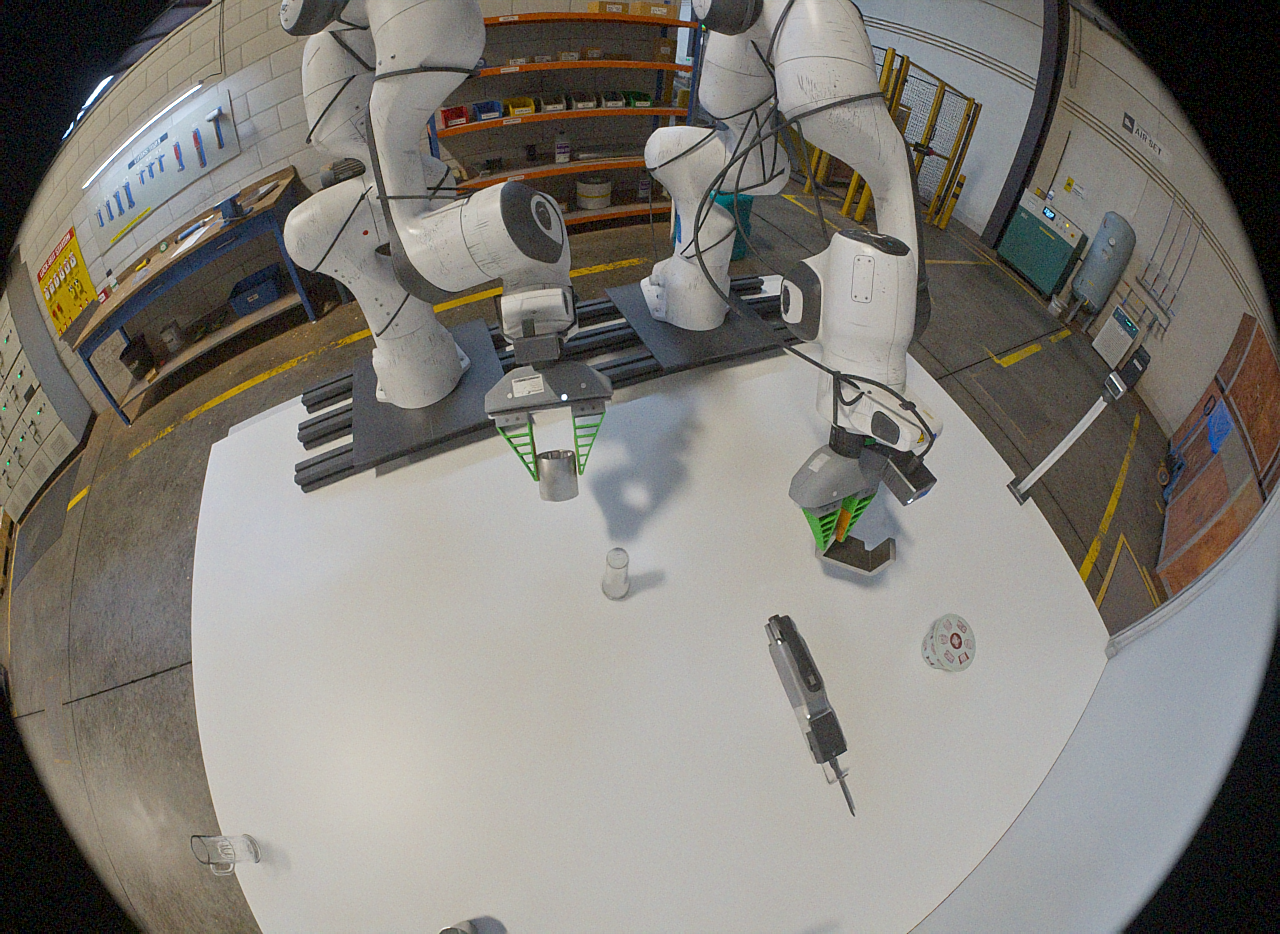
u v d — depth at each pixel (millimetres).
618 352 869
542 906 348
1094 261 2824
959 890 312
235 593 517
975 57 2880
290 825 343
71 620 871
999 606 590
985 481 751
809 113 297
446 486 666
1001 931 164
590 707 500
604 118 2624
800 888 365
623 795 440
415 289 399
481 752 455
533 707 494
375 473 670
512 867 375
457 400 709
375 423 672
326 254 426
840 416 375
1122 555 1625
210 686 422
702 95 484
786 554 636
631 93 2358
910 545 655
